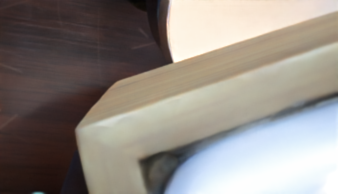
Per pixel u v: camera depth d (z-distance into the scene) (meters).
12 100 0.269
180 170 0.084
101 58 0.279
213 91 0.084
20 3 0.260
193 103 0.084
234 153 0.081
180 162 0.088
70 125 0.282
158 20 0.186
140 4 0.248
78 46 0.274
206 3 0.169
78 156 0.101
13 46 0.264
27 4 0.262
